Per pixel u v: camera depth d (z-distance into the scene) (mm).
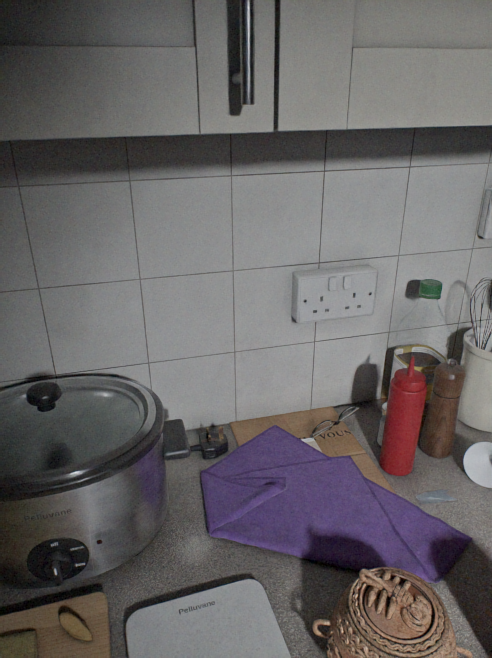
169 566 681
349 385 1003
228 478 823
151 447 640
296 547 692
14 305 773
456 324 1006
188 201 774
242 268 842
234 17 428
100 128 437
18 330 791
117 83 426
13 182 703
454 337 1019
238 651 560
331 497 780
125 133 444
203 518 757
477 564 680
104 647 561
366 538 713
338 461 855
